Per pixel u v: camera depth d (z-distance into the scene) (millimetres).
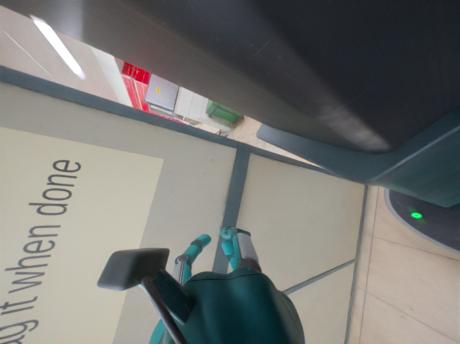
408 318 586
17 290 155
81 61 2999
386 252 677
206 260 277
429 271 567
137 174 208
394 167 50
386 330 628
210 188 274
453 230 421
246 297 75
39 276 163
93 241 186
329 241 541
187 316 68
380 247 697
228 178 295
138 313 220
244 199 319
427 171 69
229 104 71
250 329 64
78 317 181
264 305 72
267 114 55
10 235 151
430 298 553
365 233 755
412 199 500
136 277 57
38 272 162
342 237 601
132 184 205
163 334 74
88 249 184
